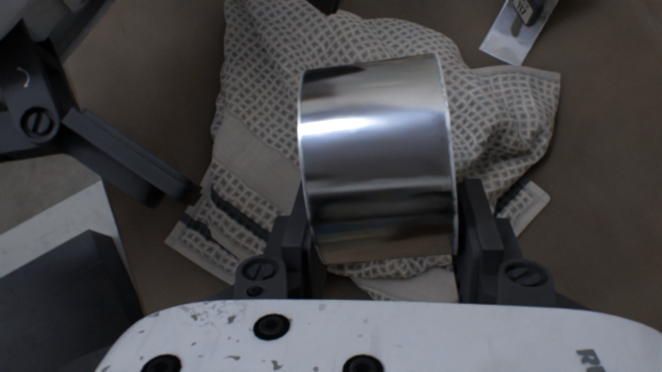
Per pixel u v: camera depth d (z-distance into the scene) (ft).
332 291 1.422
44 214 4.139
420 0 1.628
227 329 0.308
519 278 0.420
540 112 1.424
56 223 4.114
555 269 1.400
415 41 1.489
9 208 4.694
